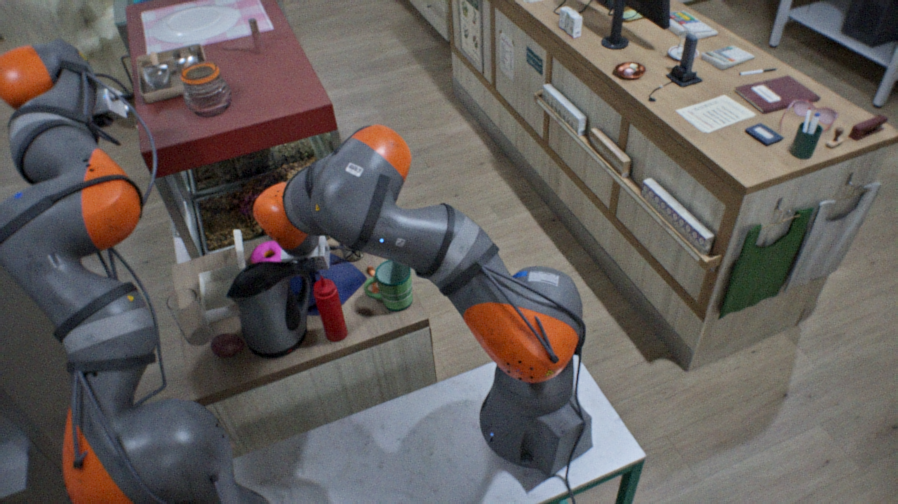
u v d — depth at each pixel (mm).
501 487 1388
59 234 1027
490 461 1433
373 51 4682
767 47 4402
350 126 3985
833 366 2545
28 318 1979
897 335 2633
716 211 2101
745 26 4639
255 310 1501
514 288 1157
